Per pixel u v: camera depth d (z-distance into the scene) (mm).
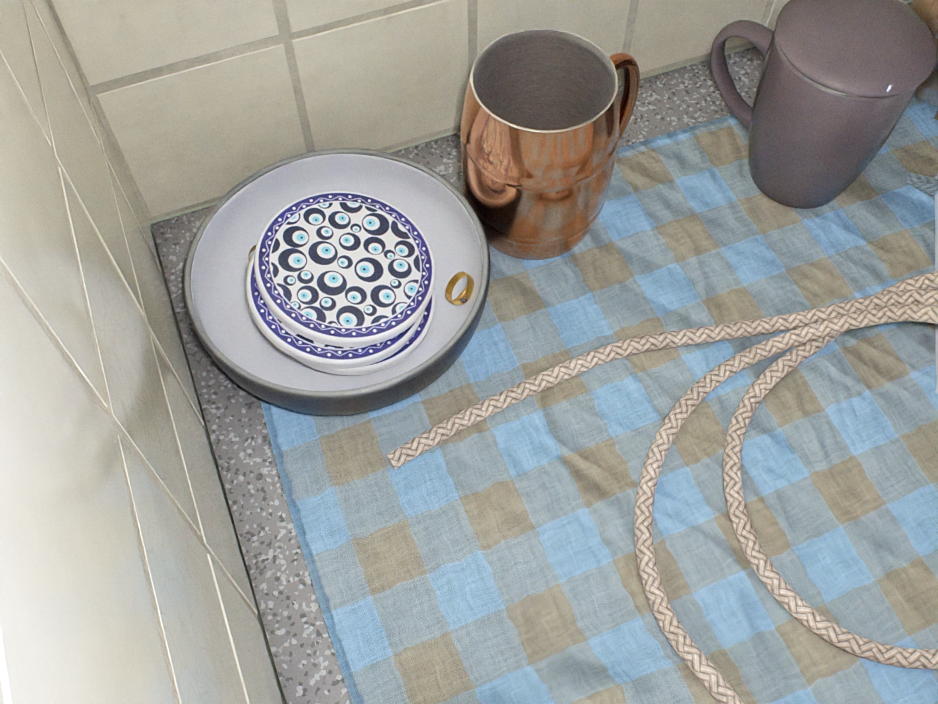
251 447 513
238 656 355
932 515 491
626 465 507
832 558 480
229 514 498
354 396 481
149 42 487
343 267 519
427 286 524
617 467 506
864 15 508
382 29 538
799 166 552
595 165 505
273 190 570
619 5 593
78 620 177
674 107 643
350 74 557
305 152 595
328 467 506
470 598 470
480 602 469
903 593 470
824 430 517
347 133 596
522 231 539
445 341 532
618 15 600
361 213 539
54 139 338
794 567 478
